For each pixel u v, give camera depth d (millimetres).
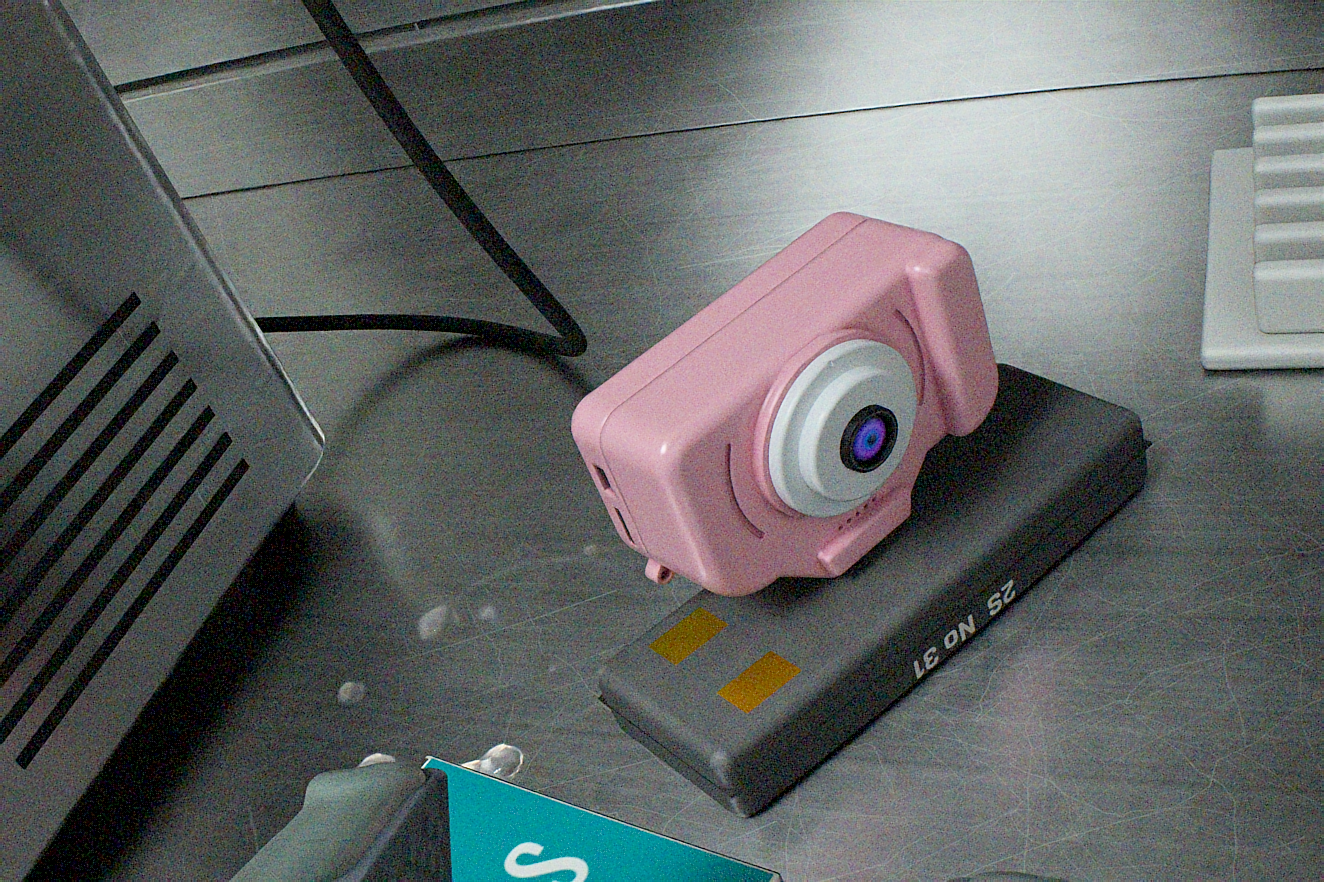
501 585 413
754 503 304
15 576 370
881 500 324
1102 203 432
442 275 568
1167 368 366
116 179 399
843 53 523
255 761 398
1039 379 350
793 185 515
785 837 308
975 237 447
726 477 298
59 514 382
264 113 675
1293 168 362
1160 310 384
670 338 315
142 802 403
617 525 326
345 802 137
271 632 439
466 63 604
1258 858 252
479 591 415
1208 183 417
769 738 306
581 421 309
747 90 554
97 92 393
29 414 374
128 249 402
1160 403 357
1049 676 310
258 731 407
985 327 314
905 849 293
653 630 341
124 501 401
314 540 467
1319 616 287
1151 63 466
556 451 451
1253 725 275
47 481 379
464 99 619
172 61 694
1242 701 281
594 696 365
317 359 557
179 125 704
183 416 419
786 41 530
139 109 708
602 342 487
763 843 310
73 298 386
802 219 496
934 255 300
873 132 522
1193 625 302
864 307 300
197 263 424
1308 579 295
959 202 465
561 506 430
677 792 331
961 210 461
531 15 578
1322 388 335
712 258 500
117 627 398
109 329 396
